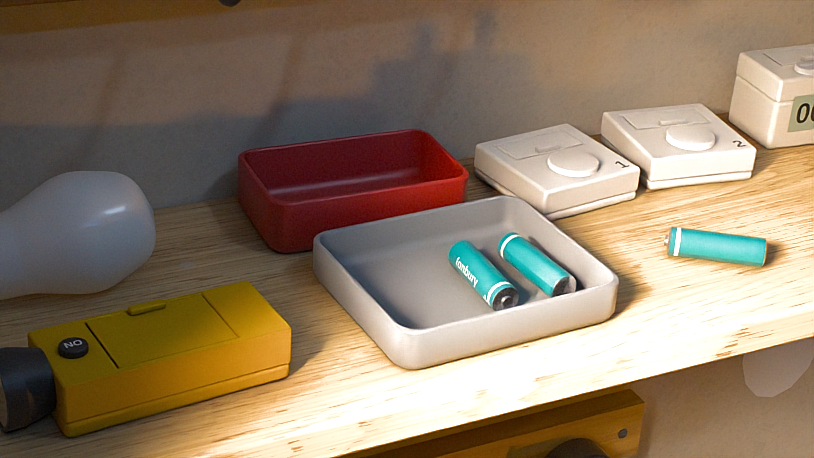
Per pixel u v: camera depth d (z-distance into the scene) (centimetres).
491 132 86.4
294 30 77.4
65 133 74.2
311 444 62.6
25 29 70.9
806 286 75.2
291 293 71.5
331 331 68.8
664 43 89.3
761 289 74.7
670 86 91.1
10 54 71.1
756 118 89.5
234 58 76.5
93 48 72.8
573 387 68.4
